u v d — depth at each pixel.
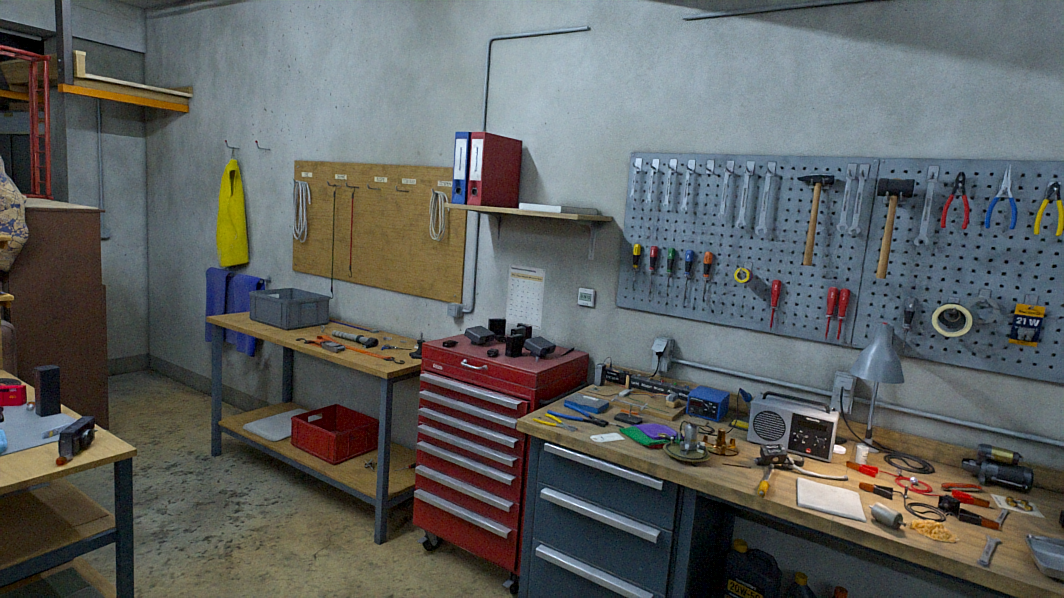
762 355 2.254
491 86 2.846
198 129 4.279
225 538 2.722
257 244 3.992
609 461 1.882
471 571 2.619
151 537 2.688
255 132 3.908
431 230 3.108
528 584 2.130
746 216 2.234
